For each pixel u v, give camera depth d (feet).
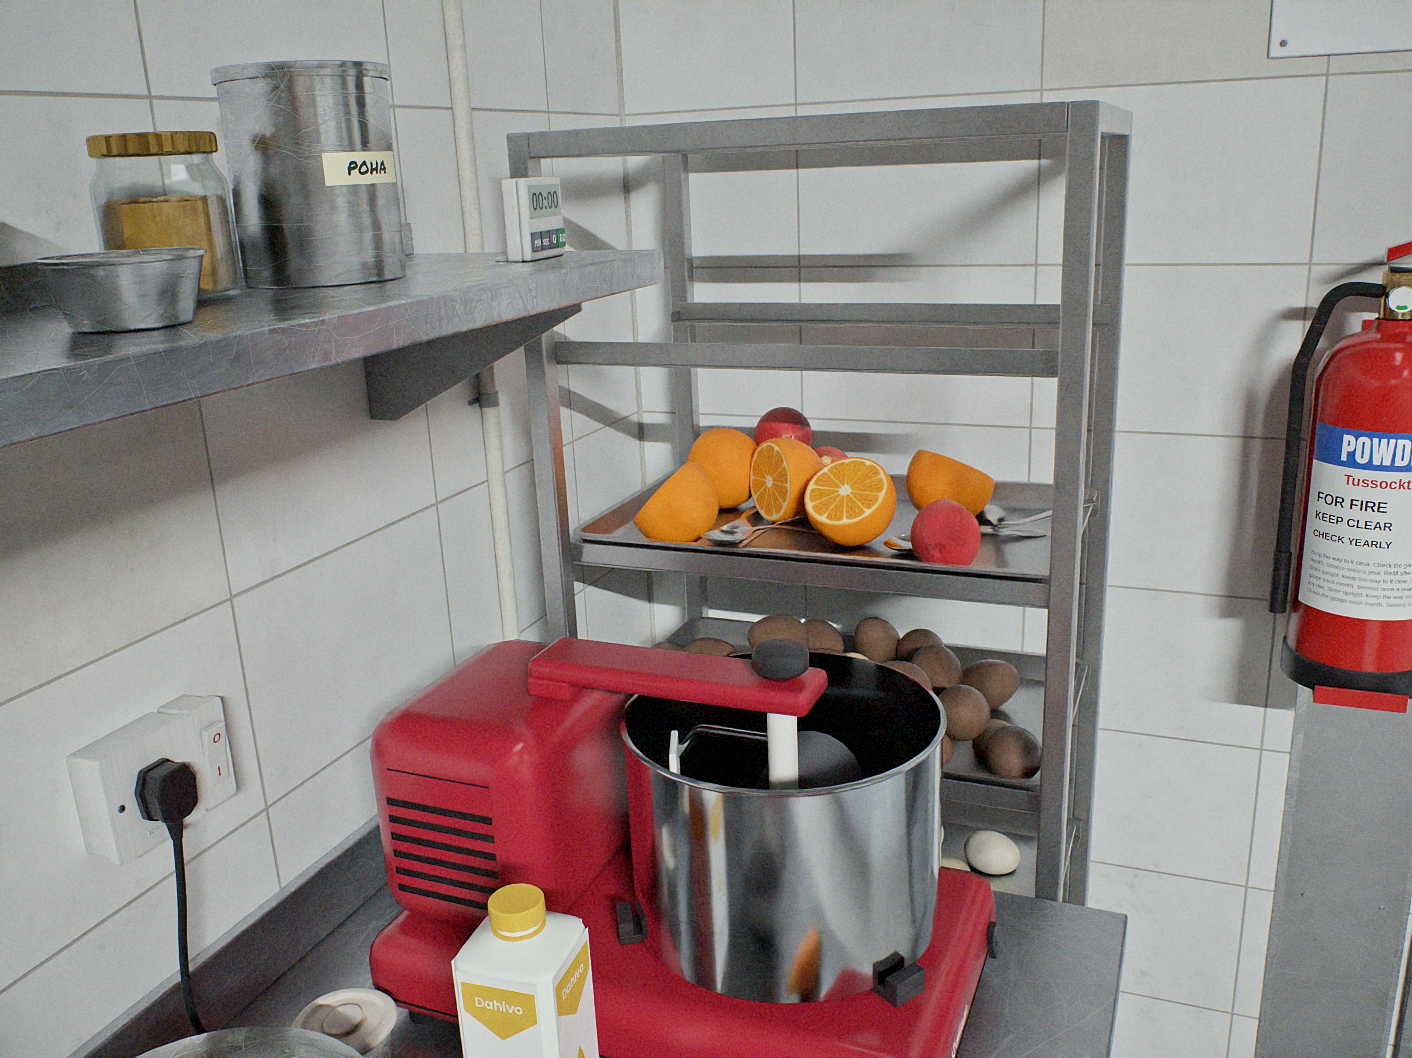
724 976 2.846
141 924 3.100
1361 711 4.740
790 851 2.705
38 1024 2.829
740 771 3.518
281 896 3.528
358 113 2.780
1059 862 3.848
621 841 3.508
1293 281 4.404
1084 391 3.403
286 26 3.340
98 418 1.796
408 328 2.477
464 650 4.407
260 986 3.451
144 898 3.104
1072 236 3.296
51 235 2.713
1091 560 4.752
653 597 5.865
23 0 2.600
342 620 3.759
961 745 4.372
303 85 2.695
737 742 3.489
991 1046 3.131
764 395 5.340
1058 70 4.505
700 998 2.946
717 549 4.110
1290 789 4.933
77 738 2.879
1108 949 3.491
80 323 2.098
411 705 3.218
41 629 2.765
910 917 2.891
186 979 3.068
